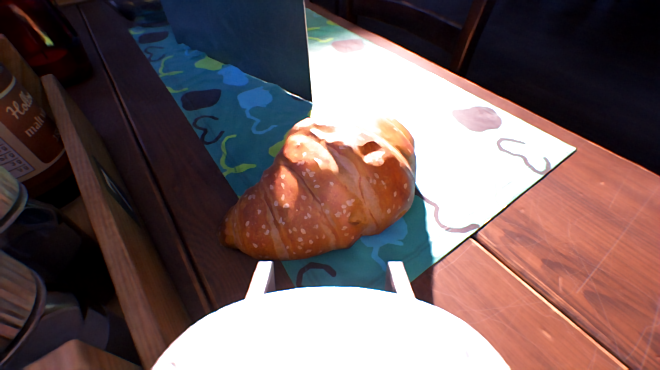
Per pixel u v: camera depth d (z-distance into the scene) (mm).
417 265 167
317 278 164
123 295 104
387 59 321
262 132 247
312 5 433
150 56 343
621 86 1593
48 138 172
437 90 279
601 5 2311
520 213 188
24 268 86
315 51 338
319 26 382
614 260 166
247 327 50
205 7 284
